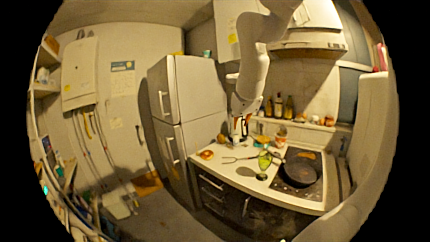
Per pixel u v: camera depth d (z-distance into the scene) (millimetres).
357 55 269
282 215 357
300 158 538
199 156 780
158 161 1404
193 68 810
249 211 513
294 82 777
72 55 353
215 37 1228
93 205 443
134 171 1144
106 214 614
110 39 749
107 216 593
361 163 164
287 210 338
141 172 1216
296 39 472
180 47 1449
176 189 1206
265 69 233
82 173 586
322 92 617
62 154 387
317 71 609
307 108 738
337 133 487
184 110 801
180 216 943
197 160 733
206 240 648
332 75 518
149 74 951
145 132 1257
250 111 339
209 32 1269
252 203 487
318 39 370
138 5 628
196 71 833
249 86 263
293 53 599
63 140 430
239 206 566
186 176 866
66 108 402
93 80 605
